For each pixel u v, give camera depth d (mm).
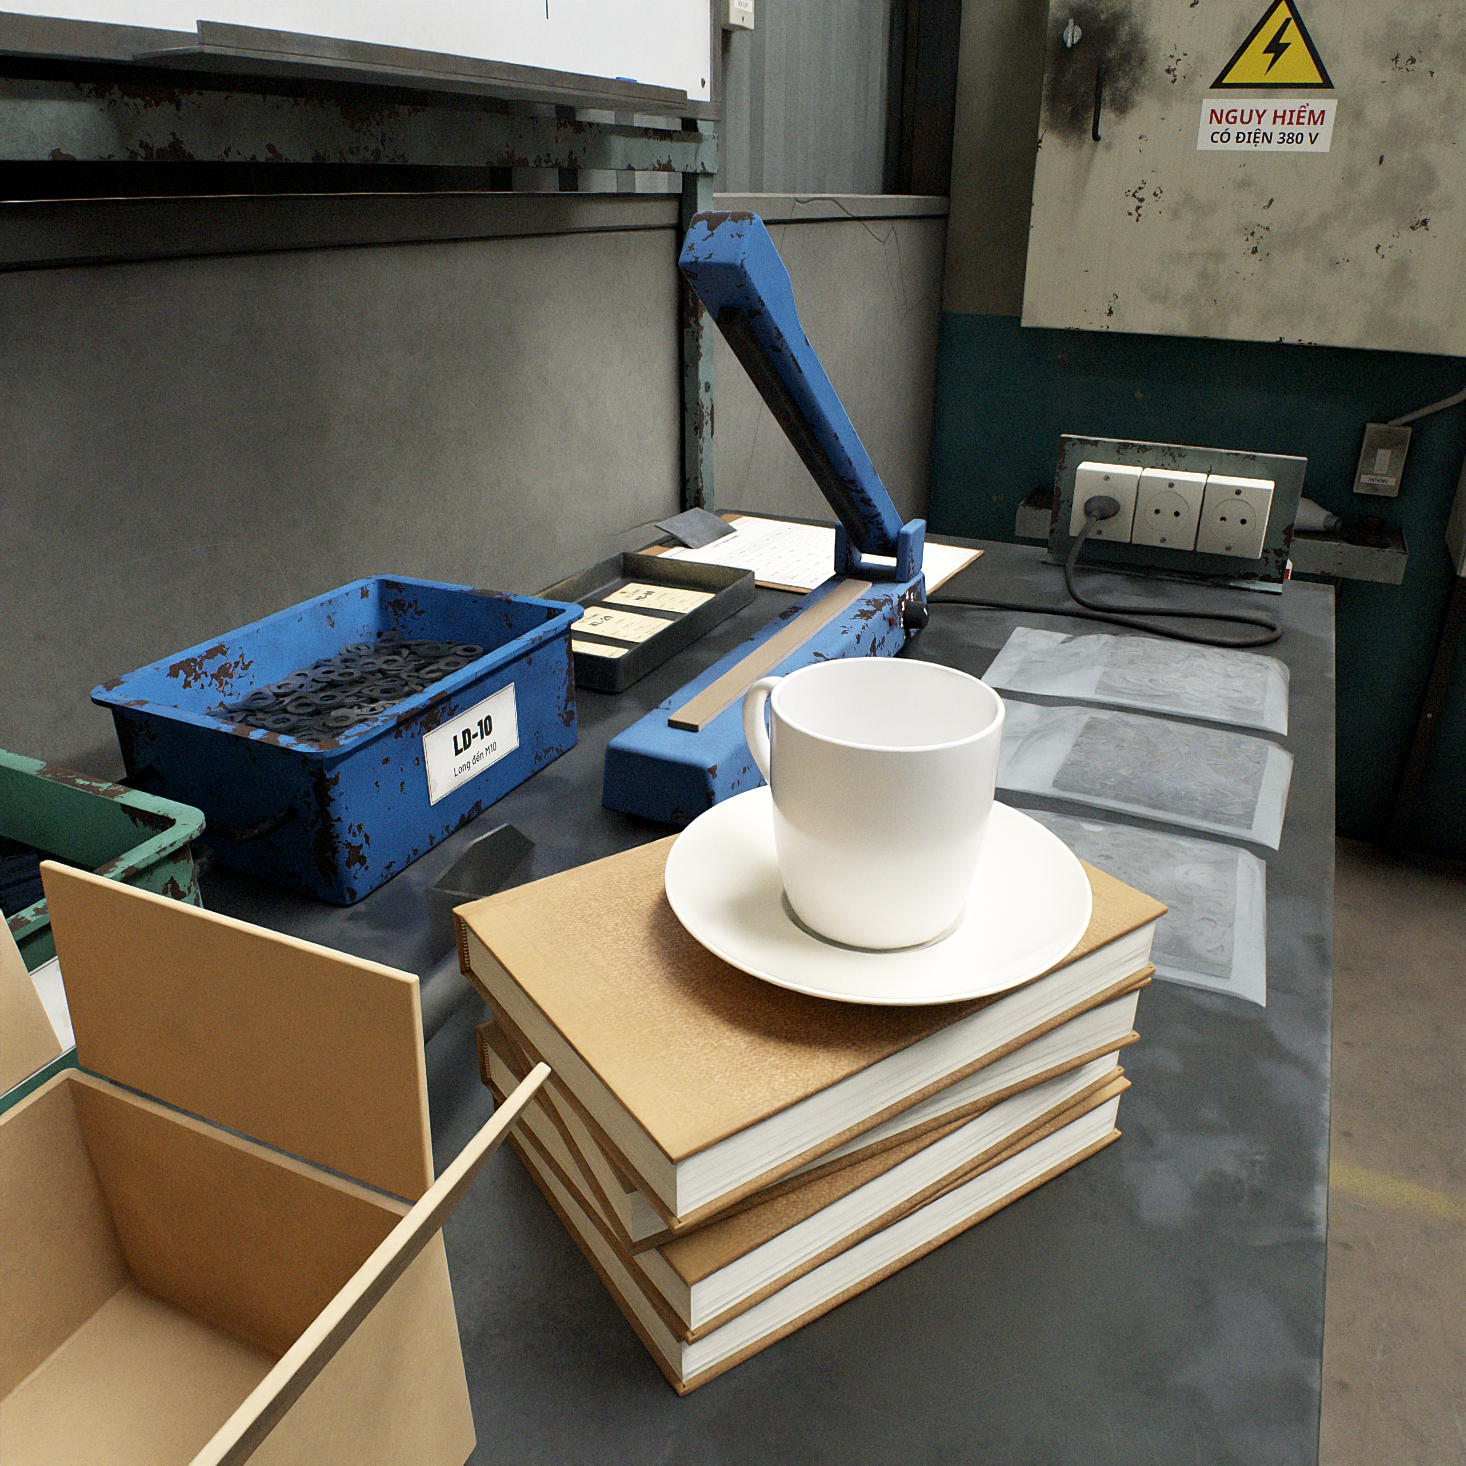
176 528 767
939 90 2009
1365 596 2116
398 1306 304
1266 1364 385
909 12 2068
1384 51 1619
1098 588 1158
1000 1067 414
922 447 2300
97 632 728
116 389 707
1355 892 2120
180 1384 371
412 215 904
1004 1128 435
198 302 748
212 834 604
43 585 688
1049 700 902
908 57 2099
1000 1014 389
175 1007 339
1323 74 1662
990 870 431
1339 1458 1148
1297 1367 384
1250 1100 502
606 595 1120
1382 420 1995
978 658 982
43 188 749
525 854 684
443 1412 336
